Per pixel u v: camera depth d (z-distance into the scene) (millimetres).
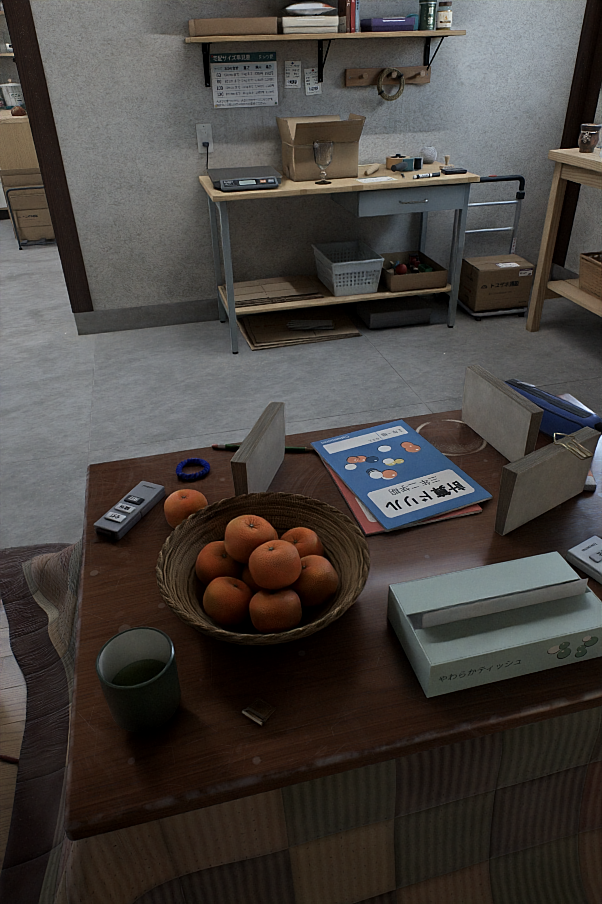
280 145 3015
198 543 810
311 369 2843
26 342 3194
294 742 617
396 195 2778
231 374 2820
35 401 2649
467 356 2918
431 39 2933
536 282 3027
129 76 2727
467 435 1089
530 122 3242
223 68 2792
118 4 2589
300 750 610
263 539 744
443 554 838
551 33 3044
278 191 2639
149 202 3007
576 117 3281
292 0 2632
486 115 3172
